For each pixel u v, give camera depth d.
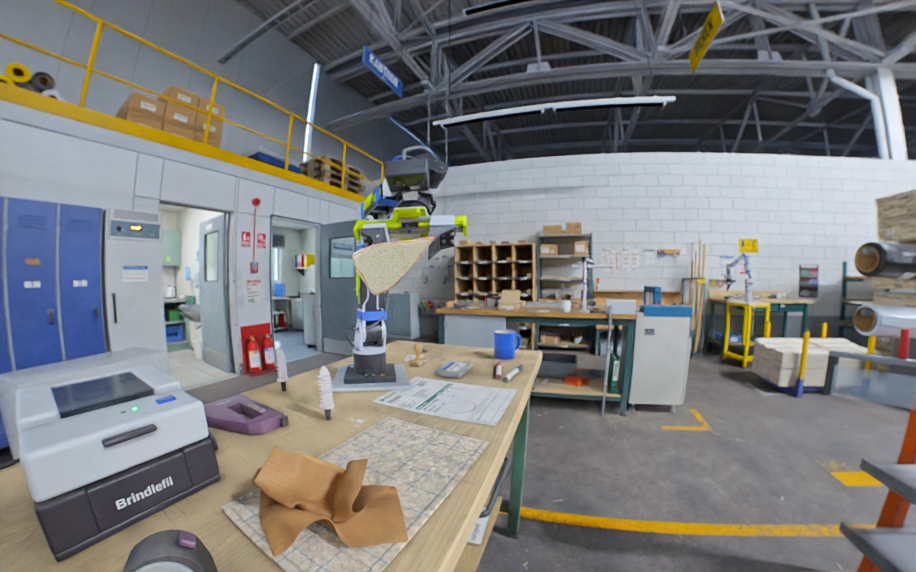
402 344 1.306
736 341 3.654
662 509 1.170
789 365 2.118
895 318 0.496
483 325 2.723
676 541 0.957
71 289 1.395
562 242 5.023
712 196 4.023
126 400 0.353
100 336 1.576
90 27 2.465
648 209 4.453
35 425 0.182
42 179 1.362
